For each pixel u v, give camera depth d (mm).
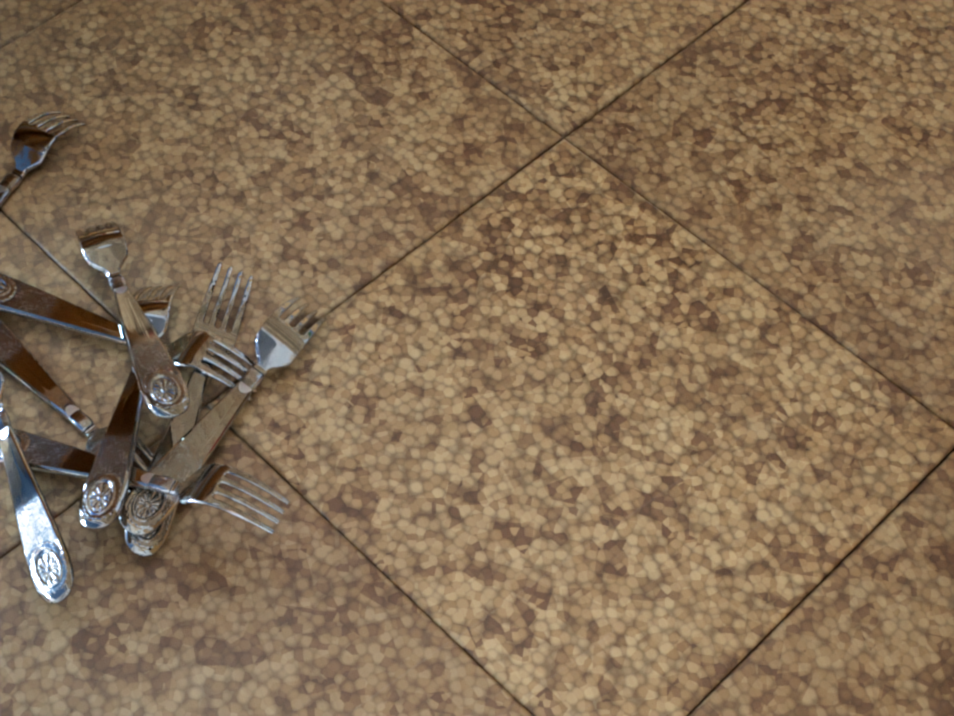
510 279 541
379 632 467
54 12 609
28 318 517
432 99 586
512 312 533
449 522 488
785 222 556
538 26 608
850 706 457
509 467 499
